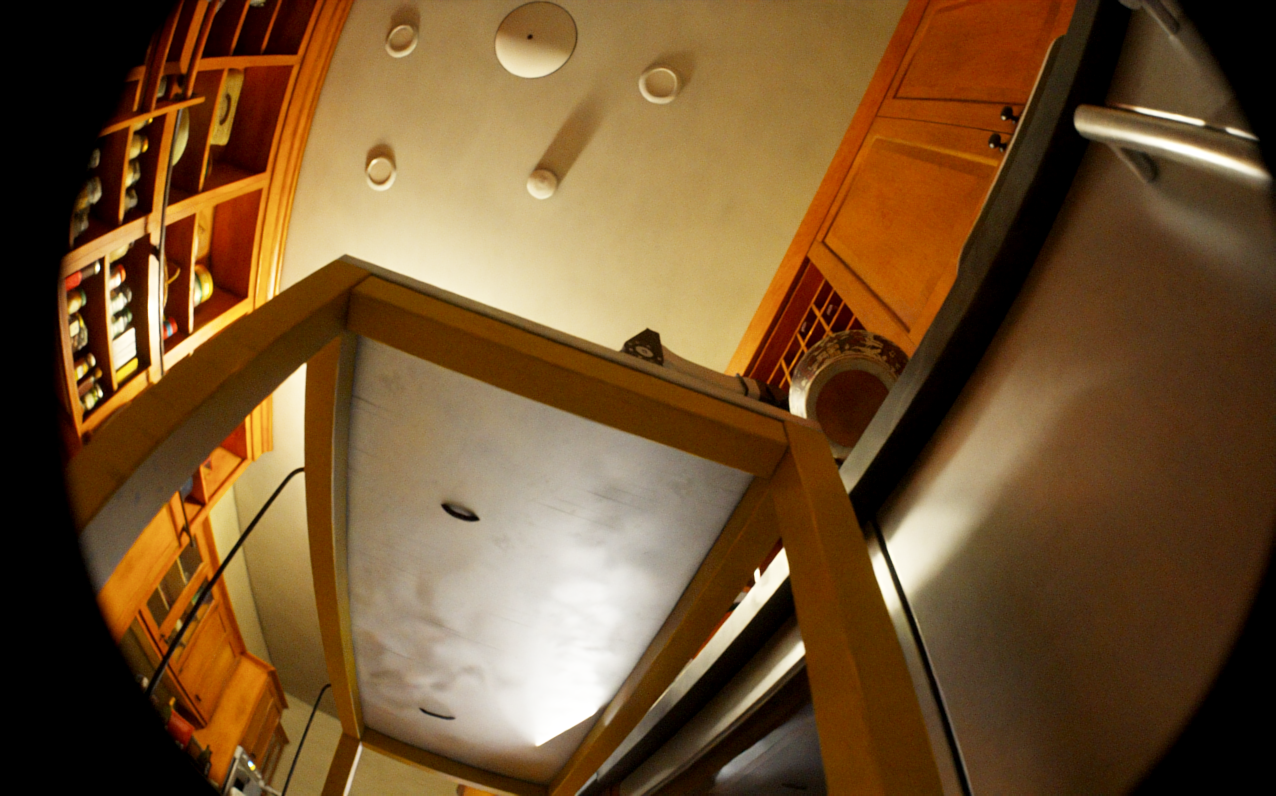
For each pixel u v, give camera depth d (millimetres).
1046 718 193
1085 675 185
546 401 385
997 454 325
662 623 536
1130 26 249
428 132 2261
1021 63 853
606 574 504
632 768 672
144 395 175
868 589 283
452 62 2120
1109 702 162
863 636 248
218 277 2282
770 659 490
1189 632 138
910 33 1468
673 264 2559
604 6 2039
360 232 2454
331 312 329
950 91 1146
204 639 2398
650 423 392
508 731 662
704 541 485
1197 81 187
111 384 1340
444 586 520
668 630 510
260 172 2061
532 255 2534
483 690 610
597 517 473
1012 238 348
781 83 2195
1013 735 207
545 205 2433
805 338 1677
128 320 1391
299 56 1845
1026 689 217
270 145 2007
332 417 393
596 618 534
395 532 489
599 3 2032
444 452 446
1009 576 272
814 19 2056
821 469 384
